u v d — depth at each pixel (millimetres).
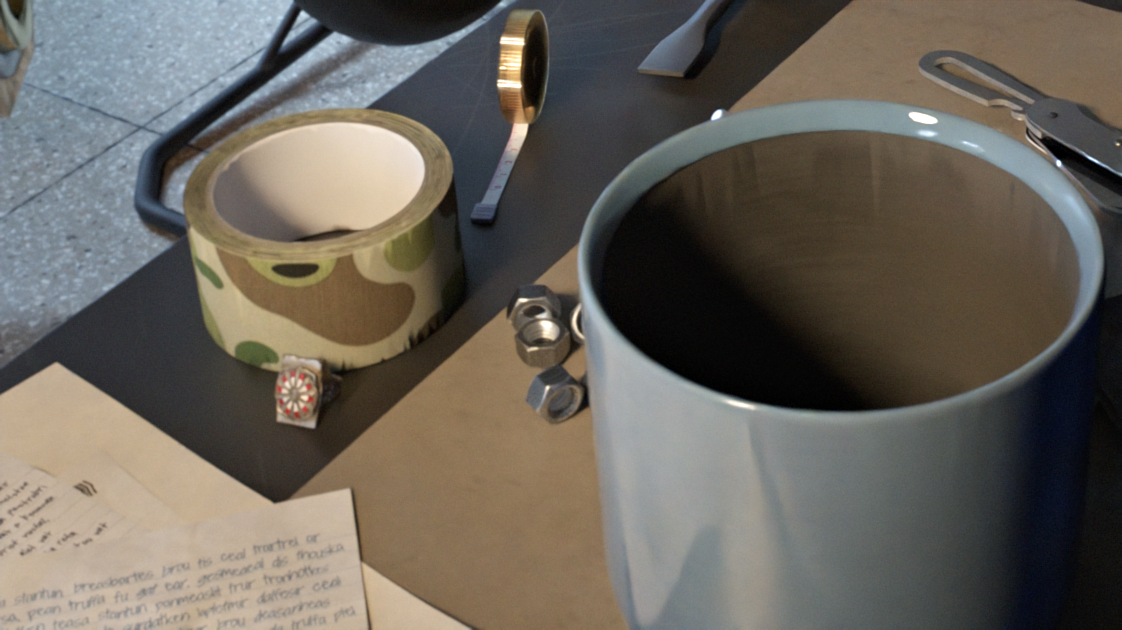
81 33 2708
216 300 847
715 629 631
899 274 739
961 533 609
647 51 1059
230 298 839
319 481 790
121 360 855
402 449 805
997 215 704
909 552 606
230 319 846
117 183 2425
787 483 591
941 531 605
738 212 718
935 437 586
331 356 844
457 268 882
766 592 615
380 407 831
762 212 722
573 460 800
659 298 705
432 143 890
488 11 2634
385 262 835
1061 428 621
